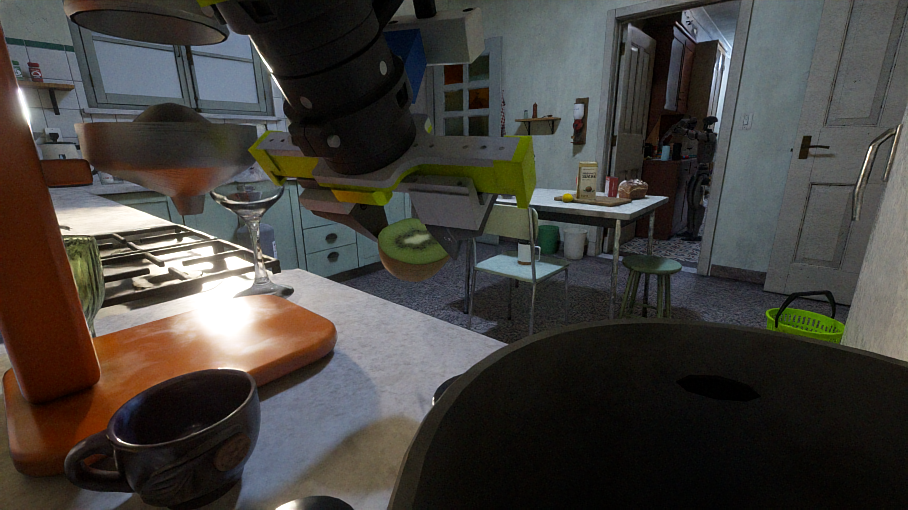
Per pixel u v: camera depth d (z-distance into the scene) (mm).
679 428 119
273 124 3067
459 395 82
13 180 225
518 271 1945
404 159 212
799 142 2558
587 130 3602
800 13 2561
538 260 2036
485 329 2329
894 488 94
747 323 2362
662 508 126
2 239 225
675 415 119
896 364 91
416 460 65
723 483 118
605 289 2941
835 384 99
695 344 113
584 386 115
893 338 674
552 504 119
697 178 4210
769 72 2718
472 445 89
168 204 2146
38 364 245
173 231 983
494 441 98
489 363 93
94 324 419
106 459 236
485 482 97
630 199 2025
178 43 317
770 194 2854
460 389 84
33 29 2059
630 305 2247
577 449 119
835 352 98
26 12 2031
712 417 116
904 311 651
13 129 222
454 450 81
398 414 273
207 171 278
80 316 258
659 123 5096
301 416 272
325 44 162
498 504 103
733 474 116
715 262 3168
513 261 2112
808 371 102
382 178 206
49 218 239
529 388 105
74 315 255
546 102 3797
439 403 79
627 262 2038
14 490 216
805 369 103
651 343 115
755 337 107
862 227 2459
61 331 251
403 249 284
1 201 222
